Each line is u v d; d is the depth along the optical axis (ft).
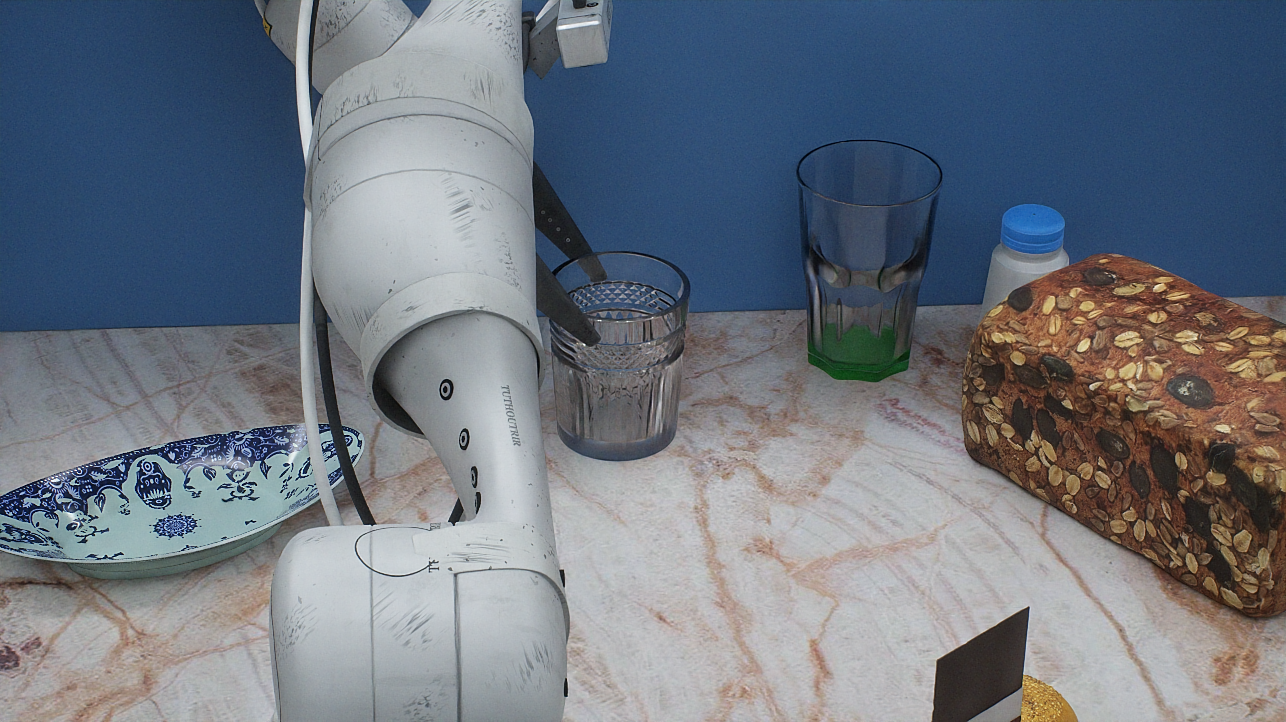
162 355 6.066
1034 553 5.481
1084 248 6.233
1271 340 5.368
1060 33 5.967
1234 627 5.286
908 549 5.487
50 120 5.898
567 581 5.386
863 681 5.135
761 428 5.848
